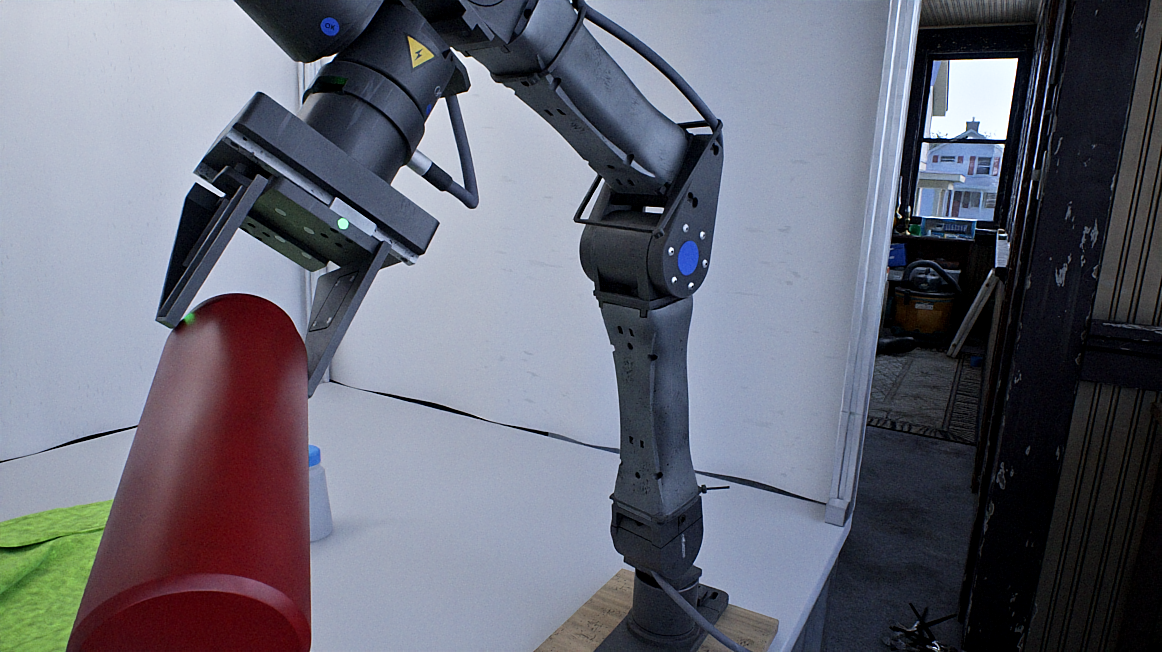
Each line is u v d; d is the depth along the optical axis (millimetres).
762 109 1021
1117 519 1697
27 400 1075
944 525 2651
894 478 3073
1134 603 1587
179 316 281
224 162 344
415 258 360
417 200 1357
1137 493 1669
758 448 1110
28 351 1068
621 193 570
